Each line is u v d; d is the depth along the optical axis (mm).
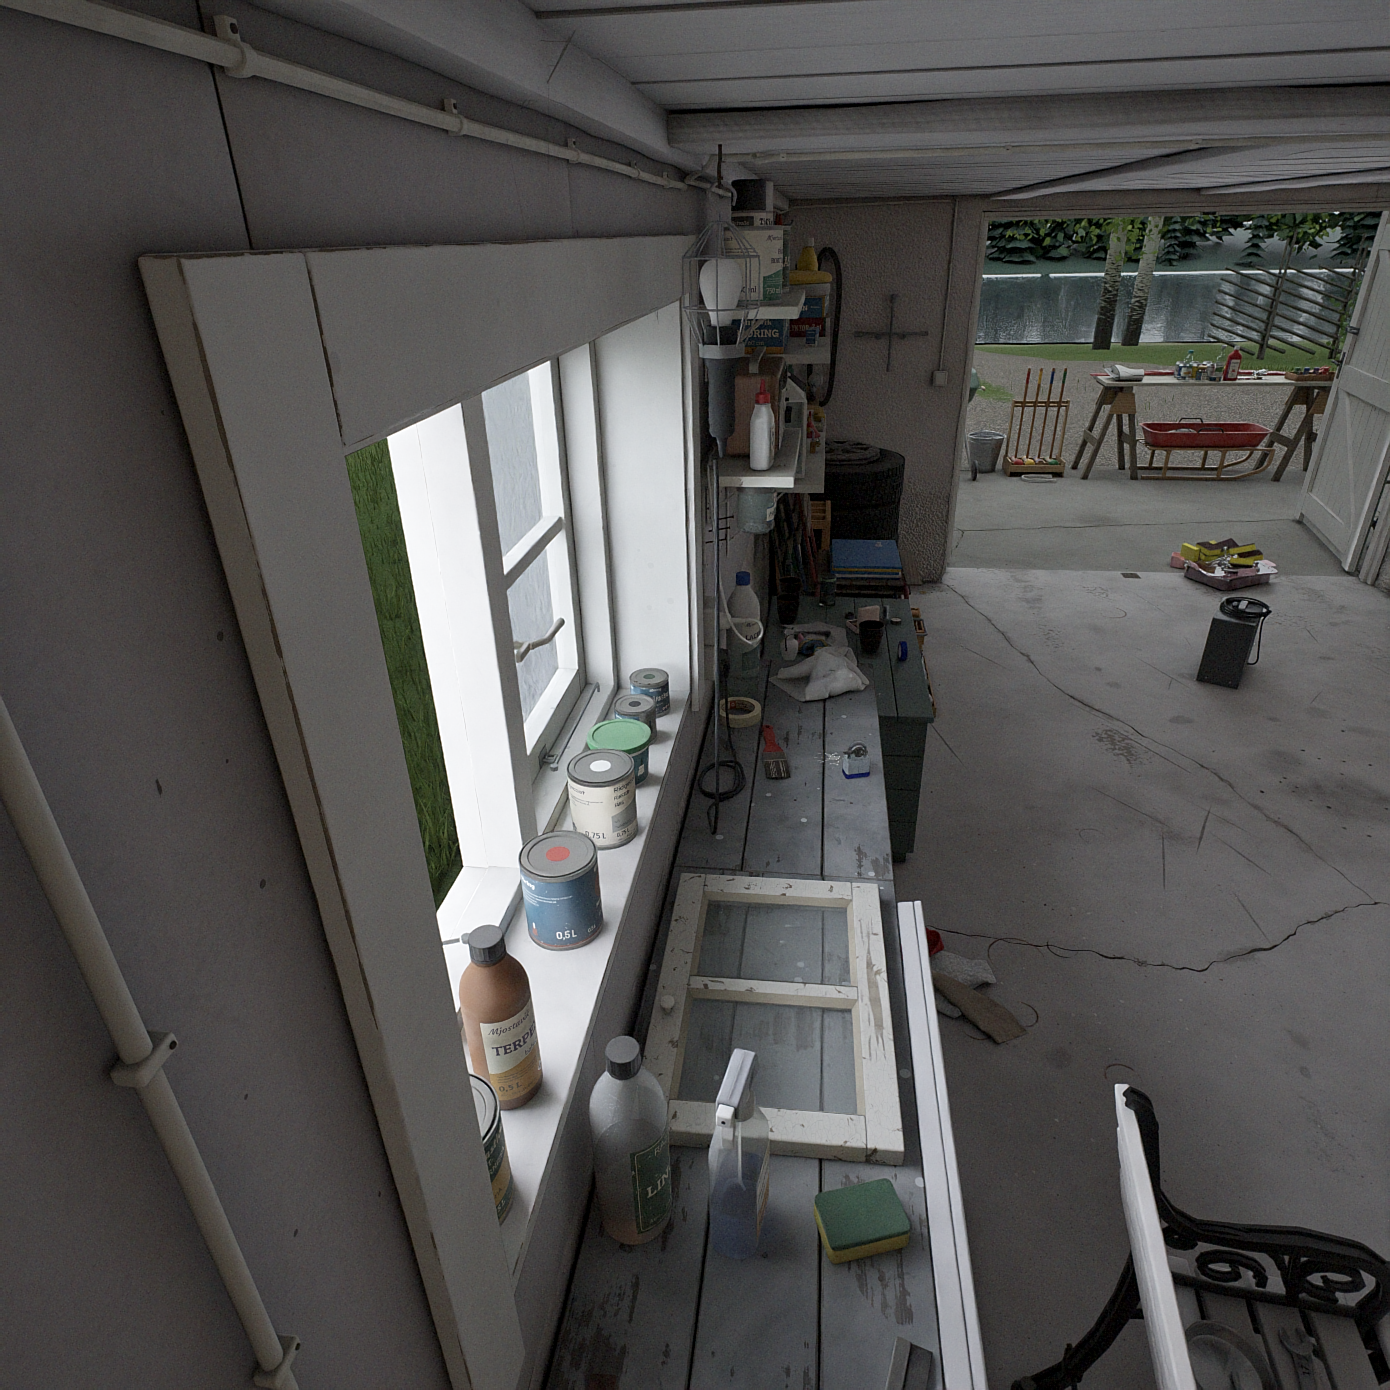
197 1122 363
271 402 361
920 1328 930
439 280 512
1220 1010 2261
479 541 1028
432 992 543
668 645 1731
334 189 434
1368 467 4923
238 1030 387
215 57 334
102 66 295
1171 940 2483
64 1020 295
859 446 4423
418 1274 587
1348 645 4170
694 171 1412
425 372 499
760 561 3874
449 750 1187
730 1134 891
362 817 449
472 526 1020
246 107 366
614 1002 1175
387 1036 486
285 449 371
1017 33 685
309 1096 446
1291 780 3178
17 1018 277
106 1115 314
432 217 542
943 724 3589
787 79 871
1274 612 4537
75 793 296
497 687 1115
